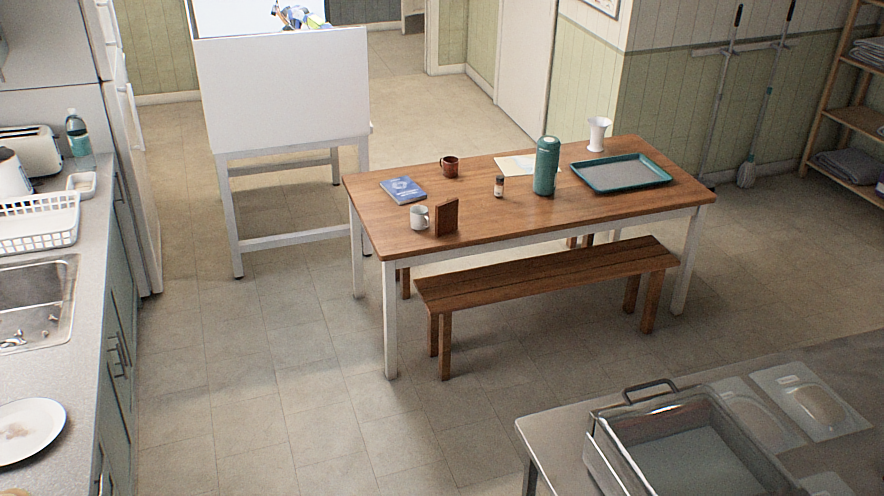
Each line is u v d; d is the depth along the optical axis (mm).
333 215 4789
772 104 5052
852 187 4952
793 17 4731
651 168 3820
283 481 3024
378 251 3133
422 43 7760
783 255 4499
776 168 5366
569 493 1923
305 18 4071
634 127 4758
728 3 4510
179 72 6191
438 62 6922
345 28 3630
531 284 3440
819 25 4834
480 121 6100
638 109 4694
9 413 2104
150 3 5851
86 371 2255
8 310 2758
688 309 4032
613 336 3827
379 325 3862
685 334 3854
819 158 5216
